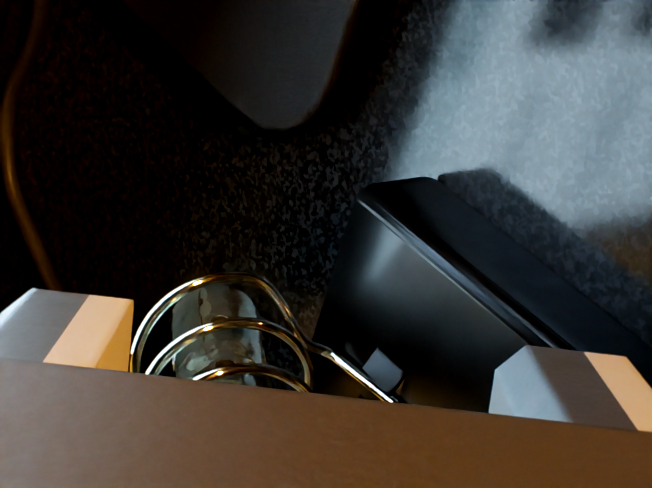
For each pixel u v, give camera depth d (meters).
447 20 0.461
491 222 0.458
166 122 0.565
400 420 0.058
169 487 0.051
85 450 0.052
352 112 0.495
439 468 0.054
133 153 0.582
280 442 0.055
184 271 0.568
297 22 0.486
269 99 0.500
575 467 0.056
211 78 0.520
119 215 0.594
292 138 0.517
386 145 0.485
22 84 0.627
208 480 0.051
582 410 0.105
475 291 0.429
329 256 0.511
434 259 0.439
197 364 0.443
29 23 0.622
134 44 0.573
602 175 0.427
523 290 0.430
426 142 0.473
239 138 0.536
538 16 0.436
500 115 0.450
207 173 0.552
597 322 0.426
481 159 0.458
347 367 0.465
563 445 0.058
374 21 0.476
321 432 0.056
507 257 0.443
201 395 0.058
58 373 0.058
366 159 0.493
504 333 0.423
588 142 0.429
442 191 0.466
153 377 0.059
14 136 0.638
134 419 0.055
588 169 0.430
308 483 0.052
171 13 0.531
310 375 0.454
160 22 0.536
